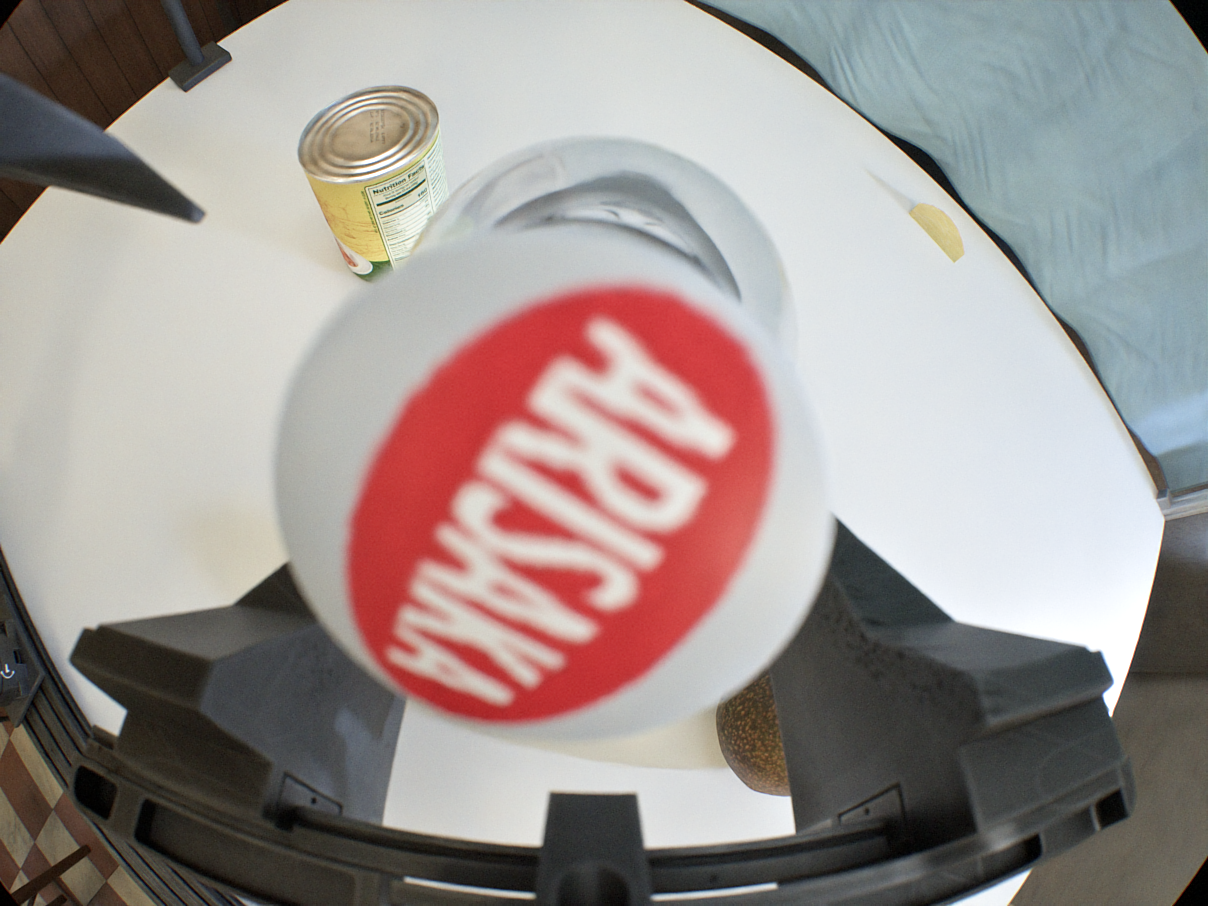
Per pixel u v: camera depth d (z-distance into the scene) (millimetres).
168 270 287
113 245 284
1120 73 184
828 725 72
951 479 332
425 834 52
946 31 285
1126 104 198
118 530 244
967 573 317
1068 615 325
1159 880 289
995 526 330
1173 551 457
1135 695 659
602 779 257
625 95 373
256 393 279
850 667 67
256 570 256
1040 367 379
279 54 348
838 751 69
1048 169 310
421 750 248
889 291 362
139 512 249
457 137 340
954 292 377
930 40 303
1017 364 373
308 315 294
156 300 280
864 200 384
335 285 301
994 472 340
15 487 229
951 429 342
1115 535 355
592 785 256
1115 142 235
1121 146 233
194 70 321
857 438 326
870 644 63
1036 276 400
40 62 555
